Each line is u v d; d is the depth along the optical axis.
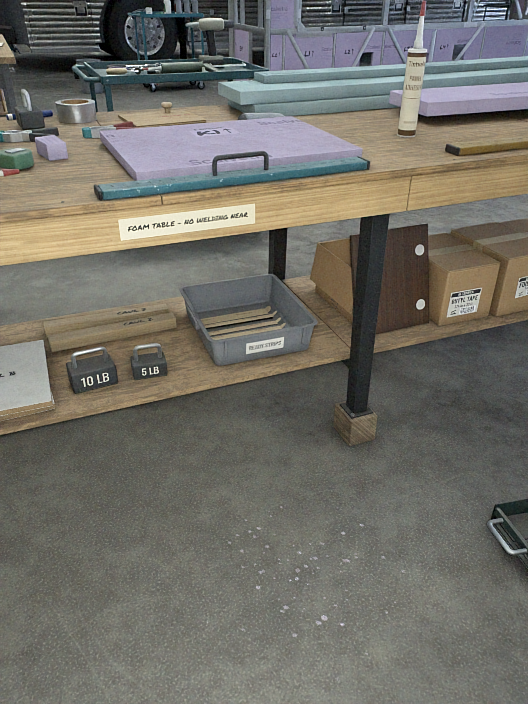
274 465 1.889
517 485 1.823
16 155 1.381
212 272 3.127
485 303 2.072
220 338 1.958
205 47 9.608
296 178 1.366
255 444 1.973
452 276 1.960
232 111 2.033
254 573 1.548
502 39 6.821
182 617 1.443
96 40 9.024
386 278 1.956
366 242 1.663
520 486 1.820
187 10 7.595
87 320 1.995
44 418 1.614
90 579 1.532
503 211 3.951
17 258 1.215
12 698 1.288
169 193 1.267
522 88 2.022
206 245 3.441
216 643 1.388
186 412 2.117
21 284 2.989
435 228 3.686
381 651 1.375
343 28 6.105
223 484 1.817
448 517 1.713
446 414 2.115
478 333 2.599
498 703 1.283
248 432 2.025
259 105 1.918
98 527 1.675
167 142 1.526
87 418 2.086
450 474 1.860
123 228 1.264
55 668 1.340
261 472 1.862
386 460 1.911
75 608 1.464
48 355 1.881
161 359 1.771
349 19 10.237
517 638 1.407
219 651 1.372
